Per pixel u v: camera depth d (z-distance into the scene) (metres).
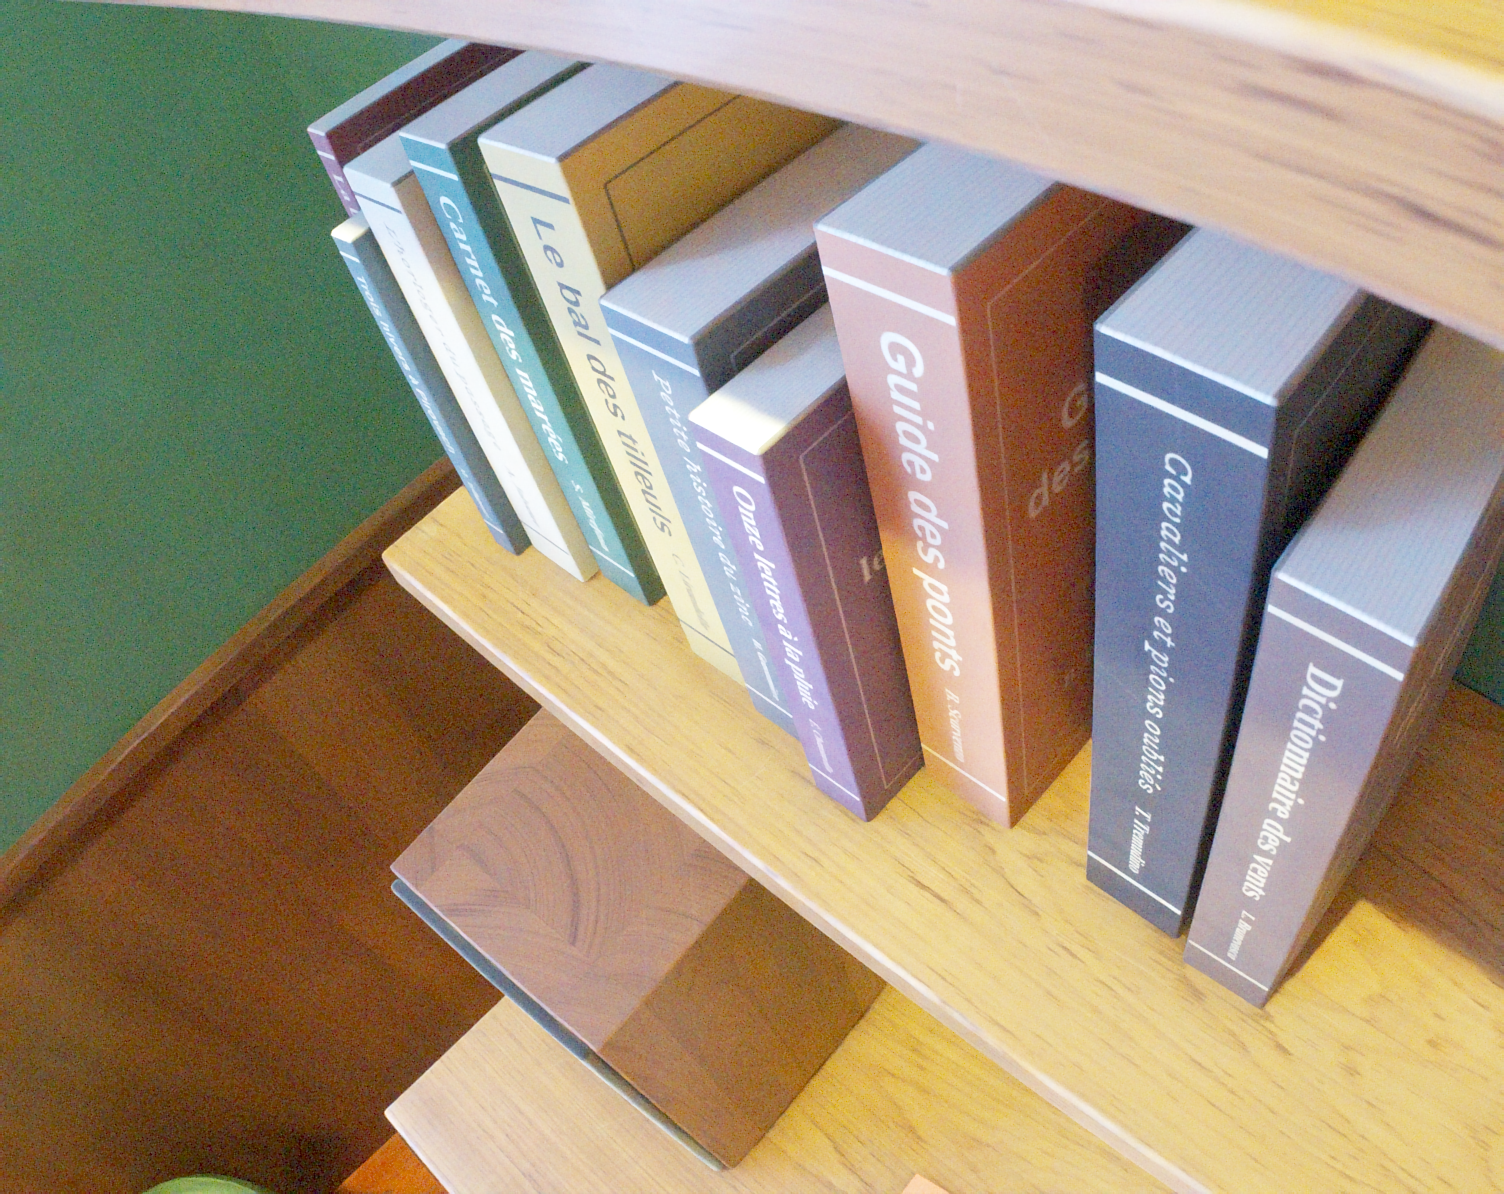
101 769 0.983
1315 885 0.272
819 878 0.414
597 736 0.476
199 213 0.844
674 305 0.301
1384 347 0.226
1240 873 0.296
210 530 0.988
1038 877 0.395
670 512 0.398
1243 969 0.334
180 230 0.838
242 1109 1.326
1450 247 0.078
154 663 1.001
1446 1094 0.309
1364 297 0.201
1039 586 0.326
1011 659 0.336
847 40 0.111
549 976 0.559
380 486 1.108
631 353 0.320
